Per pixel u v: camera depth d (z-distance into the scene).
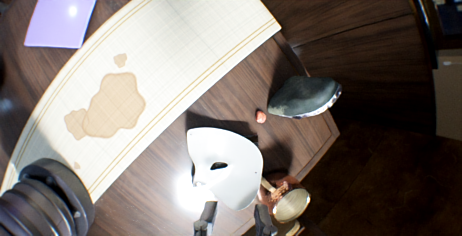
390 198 0.512
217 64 0.323
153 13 0.276
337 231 0.590
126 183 0.301
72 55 0.239
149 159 0.310
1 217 0.073
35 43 0.192
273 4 0.885
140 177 0.308
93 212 0.273
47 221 0.146
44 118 0.231
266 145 0.377
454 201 0.247
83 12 0.219
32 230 0.108
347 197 0.689
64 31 0.212
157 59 0.291
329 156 0.984
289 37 1.013
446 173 0.345
